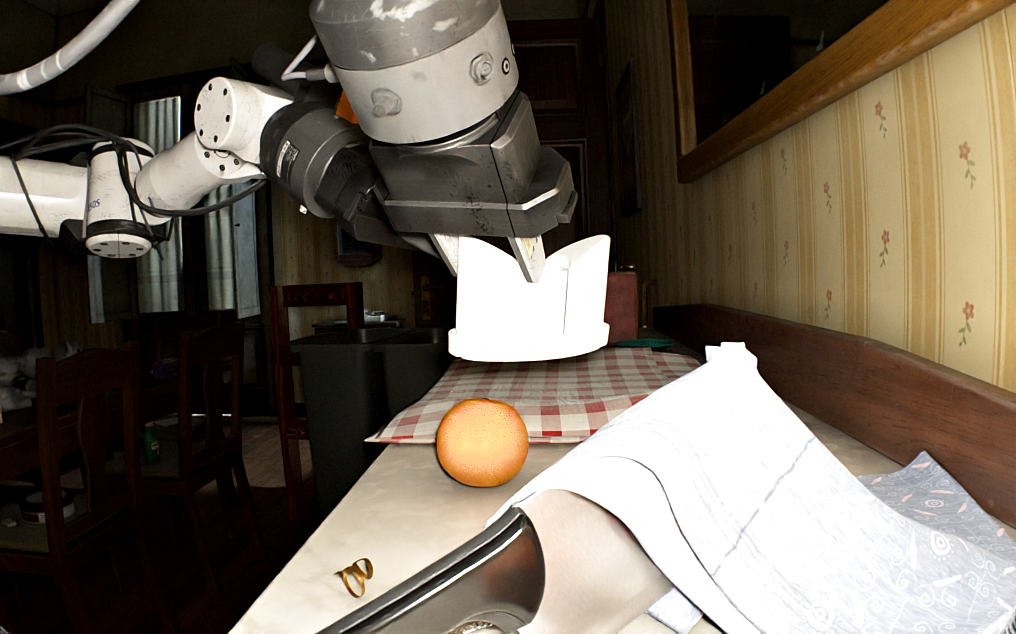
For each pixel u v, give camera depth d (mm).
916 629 234
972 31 396
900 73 508
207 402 1910
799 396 683
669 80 1496
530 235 336
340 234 4175
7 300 4419
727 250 1109
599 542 254
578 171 2850
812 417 643
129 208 626
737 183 1029
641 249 2076
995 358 403
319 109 498
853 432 550
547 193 323
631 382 841
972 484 365
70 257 4354
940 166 463
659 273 1777
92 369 1329
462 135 298
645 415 255
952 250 455
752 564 250
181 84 4255
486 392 819
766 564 251
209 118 503
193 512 1791
